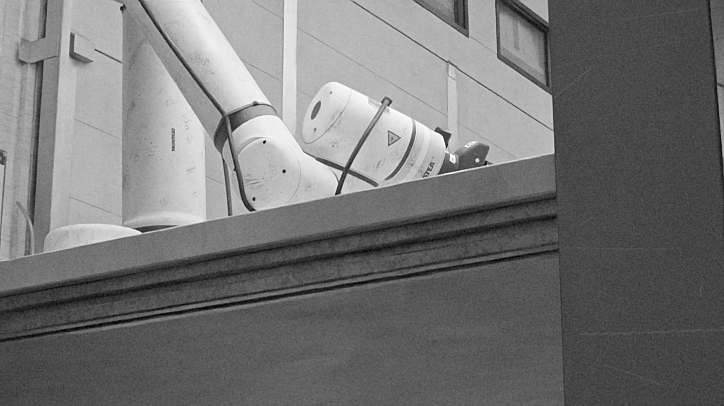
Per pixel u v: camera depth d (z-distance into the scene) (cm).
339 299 140.7
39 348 158.9
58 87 411.9
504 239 114.9
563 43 33.8
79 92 426.4
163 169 252.3
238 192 226.3
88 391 179.6
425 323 149.3
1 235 402.8
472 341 156.5
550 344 158.1
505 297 140.4
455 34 618.0
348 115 237.2
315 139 238.2
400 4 585.0
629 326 31.3
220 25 486.8
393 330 151.9
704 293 30.7
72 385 176.4
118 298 133.3
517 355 162.7
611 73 33.0
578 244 32.4
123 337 154.3
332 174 235.0
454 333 153.2
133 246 131.5
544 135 671.1
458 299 141.0
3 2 417.2
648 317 31.2
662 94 32.3
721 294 30.5
